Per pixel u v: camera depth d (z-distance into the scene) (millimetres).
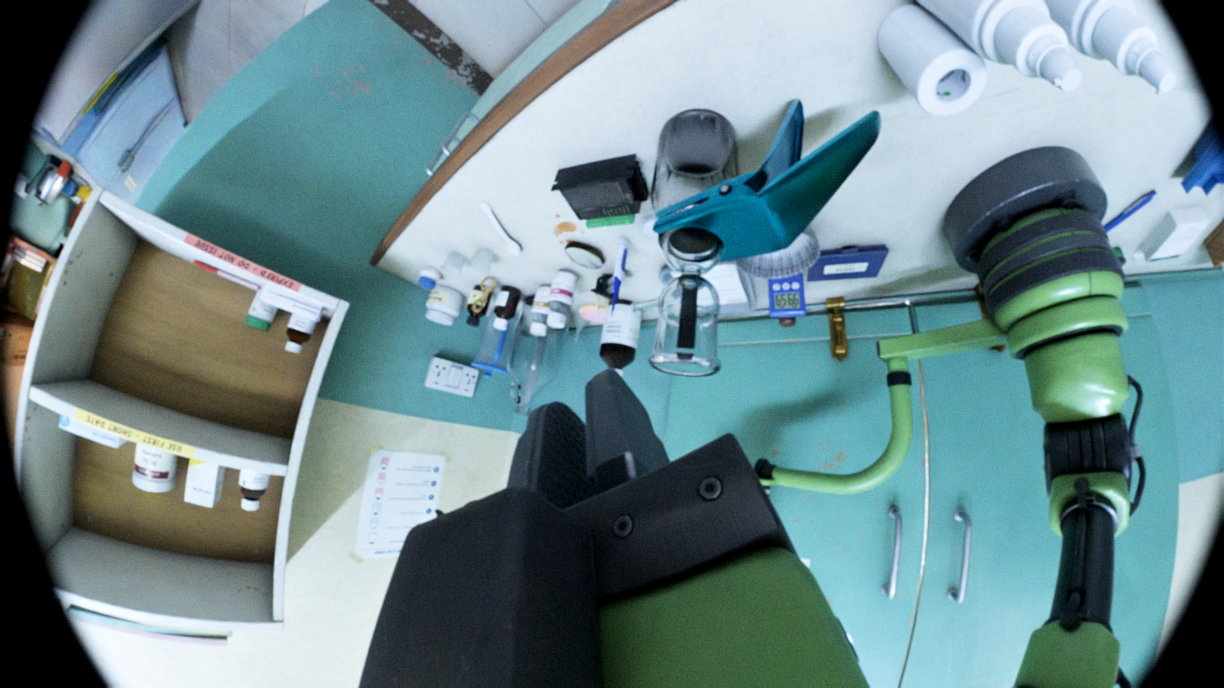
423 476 702
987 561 223
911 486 329
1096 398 99
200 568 222
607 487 63
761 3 137
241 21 477
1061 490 101
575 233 428
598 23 169
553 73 208
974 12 57
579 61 197
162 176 234
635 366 752
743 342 565
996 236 189
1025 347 165
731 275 457
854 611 303
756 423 504
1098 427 94
